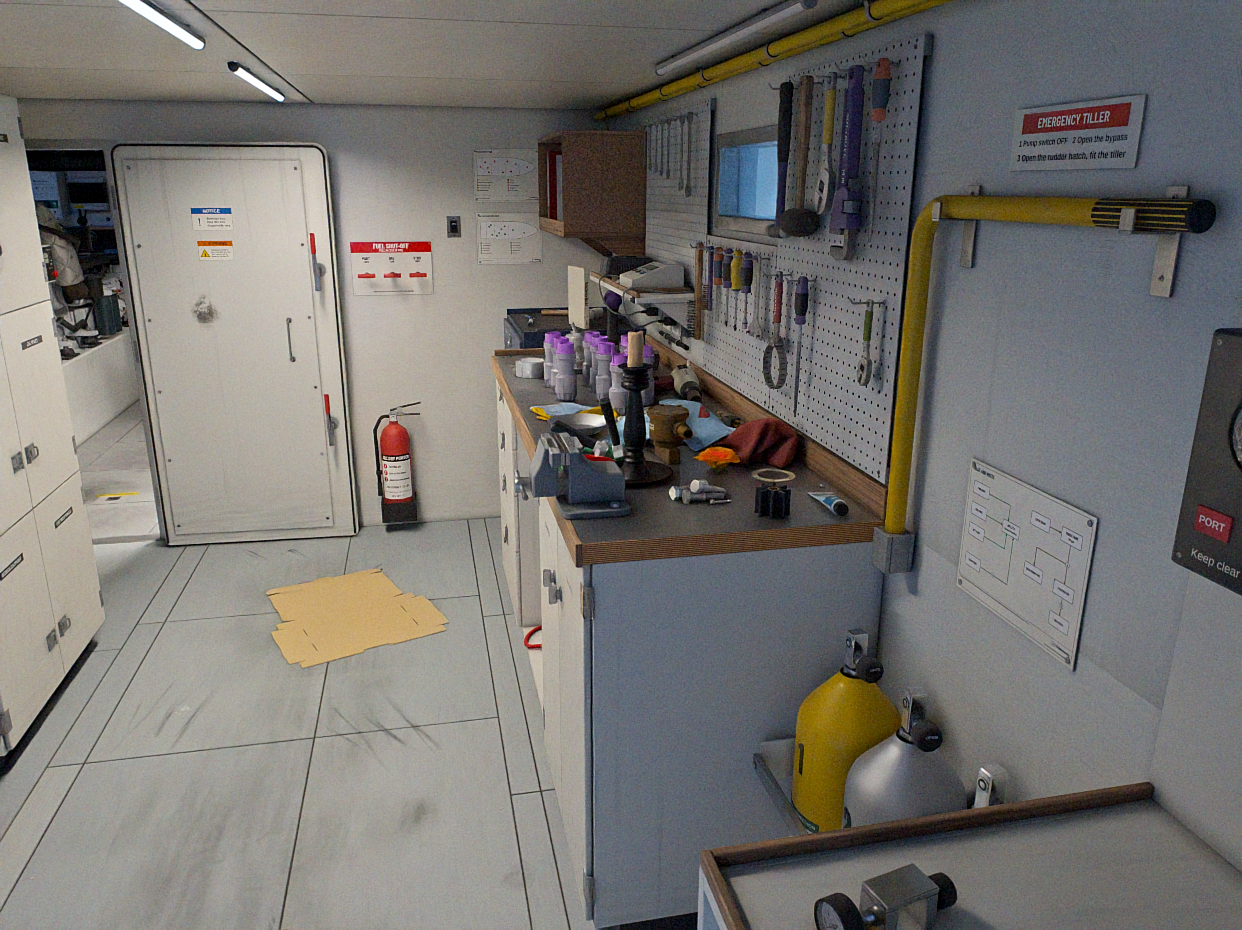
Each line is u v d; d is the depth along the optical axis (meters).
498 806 2.277
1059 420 1.211
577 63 2.420
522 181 3.878
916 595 1.601
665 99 2.929
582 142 3.187
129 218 3.507
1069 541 1.199
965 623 1.456
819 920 0.867
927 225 1.423
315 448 3.867
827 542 1.662
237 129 3.593
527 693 2.787
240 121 3.588
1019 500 1.297
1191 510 0.899
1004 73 1.281
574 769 1.834
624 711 1.671
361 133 3.693
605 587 1.592
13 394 2.469
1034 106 1.223
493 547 3.913
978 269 1.368
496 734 2.577
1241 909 0.901
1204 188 0.965
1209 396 0.871
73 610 2.791
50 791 2.319
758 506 1.706
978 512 1.397
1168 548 1.041
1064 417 1.201
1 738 2.323
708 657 1.677
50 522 2.661
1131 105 1.052
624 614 1.615
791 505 1.751
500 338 4.047
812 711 1.580
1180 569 1.026
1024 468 1.288
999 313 1.324
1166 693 1.035
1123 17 1.061
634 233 3.315
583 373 2.771
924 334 1.527
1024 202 1.183
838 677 1.580
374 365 3.963
